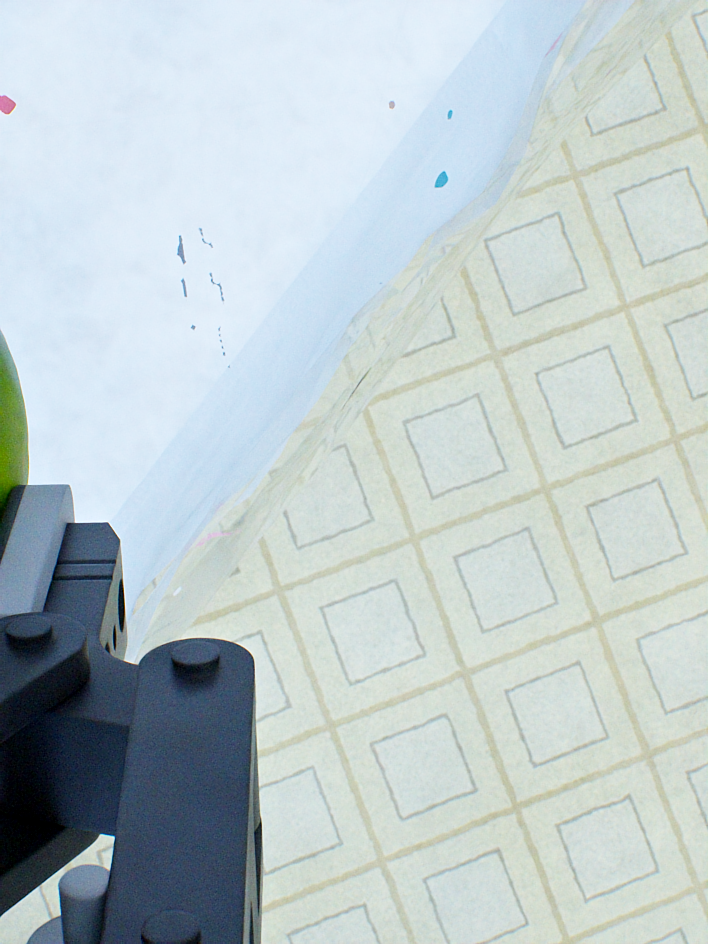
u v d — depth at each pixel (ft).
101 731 0.781
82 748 0.787
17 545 0.874
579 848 3.845
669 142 3.931
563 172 3.903
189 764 0.722
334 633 3.808
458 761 3.825
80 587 0.870
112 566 0.885
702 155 3.937
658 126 3.929
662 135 3.930
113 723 0.778
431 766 3.818
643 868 3.858
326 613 3.808
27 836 0.802
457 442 3.853
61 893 0.665
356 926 3.787
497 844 3.826
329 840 3.789
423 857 3.809
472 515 3.850
